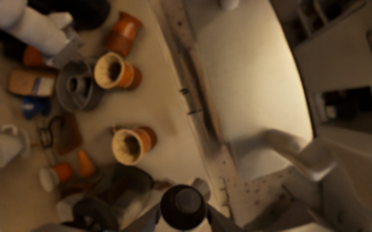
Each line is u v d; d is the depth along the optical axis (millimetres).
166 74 473
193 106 1022
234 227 74
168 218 116
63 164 532
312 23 859
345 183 872
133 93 492
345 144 828
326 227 715
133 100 494
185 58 1341
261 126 607
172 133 488
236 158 631
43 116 559
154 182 513
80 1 342
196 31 600
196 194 143
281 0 970
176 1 1295
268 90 589
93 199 304
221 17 582
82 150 542
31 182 430
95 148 531
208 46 601
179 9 1300
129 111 499
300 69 1140
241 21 573
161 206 116
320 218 850
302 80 1231
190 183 163
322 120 1131
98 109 514
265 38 569
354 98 893
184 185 129
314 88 1038
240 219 1426
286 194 1345
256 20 565
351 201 807
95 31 489
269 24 560
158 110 487
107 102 507
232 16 576
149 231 81
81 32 497
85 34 495
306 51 973
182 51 1338
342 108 896
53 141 434
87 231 246
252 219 1412
